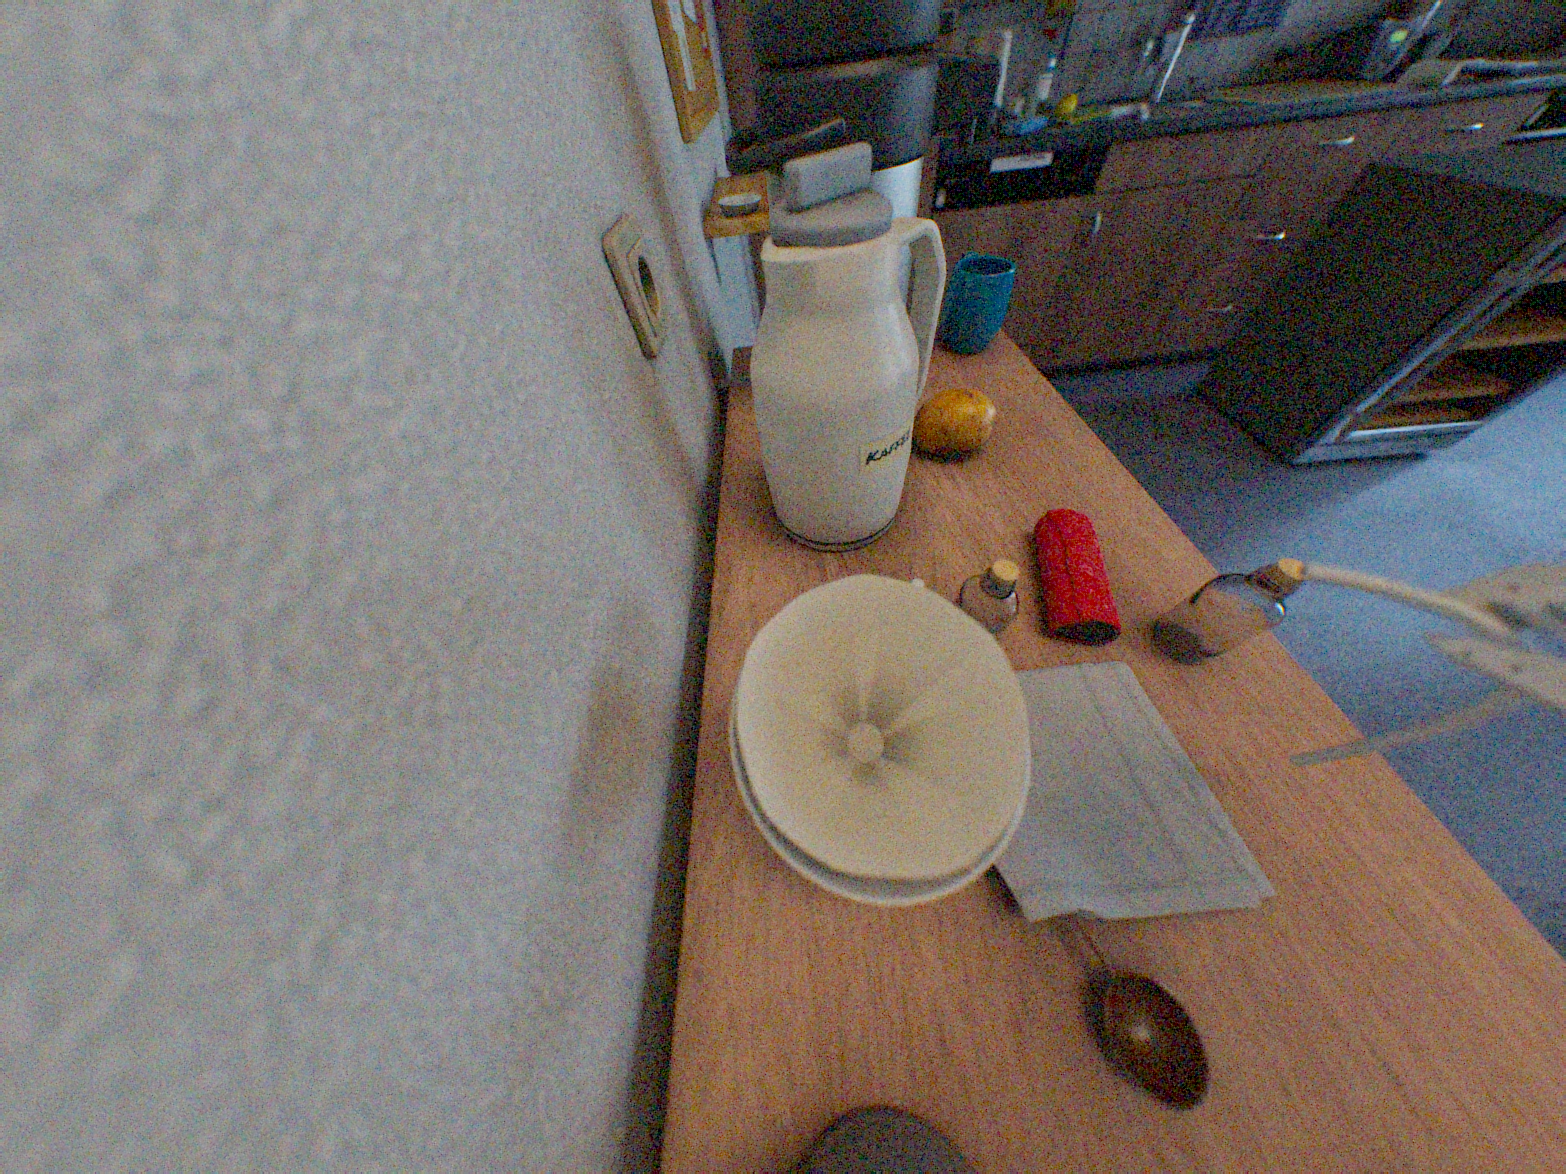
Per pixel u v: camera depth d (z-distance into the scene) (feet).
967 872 0.496
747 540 1.313
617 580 0.763
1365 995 0.625
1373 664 3.576
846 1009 0.658
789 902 0.746
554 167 0.694
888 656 0.761
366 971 0.307
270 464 0.282
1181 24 4.708
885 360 0.820
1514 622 0.418
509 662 0.479
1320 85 4.871
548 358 0.619
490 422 0.489
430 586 0.390
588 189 0.814
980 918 0.712
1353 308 4.379
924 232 0.887
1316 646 3.712
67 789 0.195
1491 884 0.689
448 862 0.379
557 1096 0.482
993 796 0.512
